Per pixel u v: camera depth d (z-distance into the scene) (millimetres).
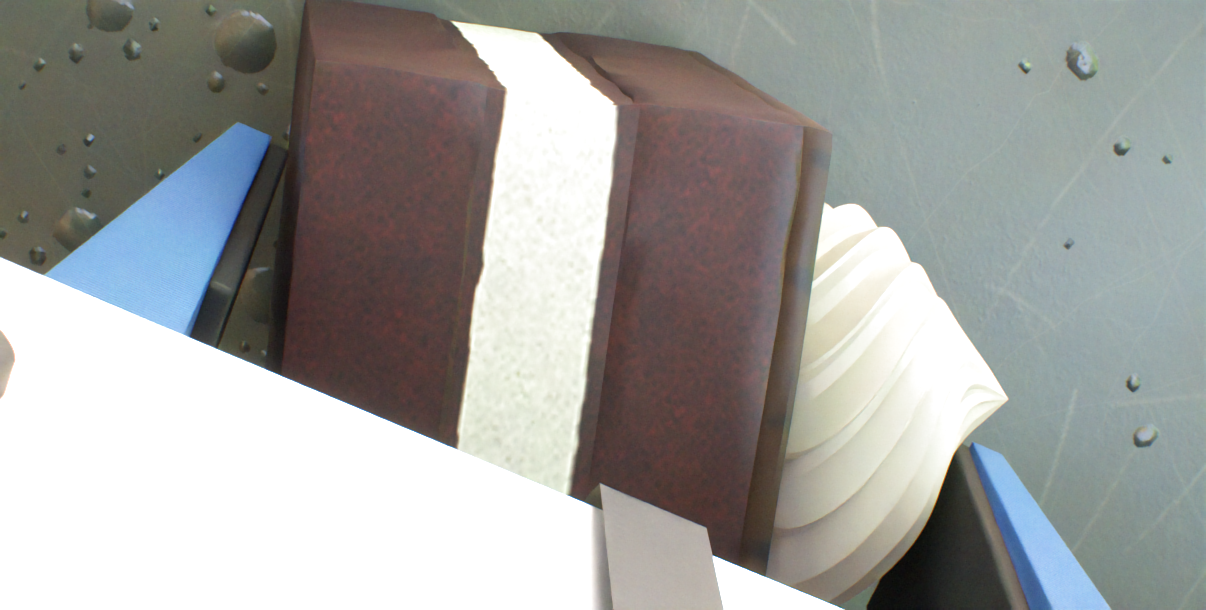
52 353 92
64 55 198
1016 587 166
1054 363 222
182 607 79
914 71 213
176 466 88
